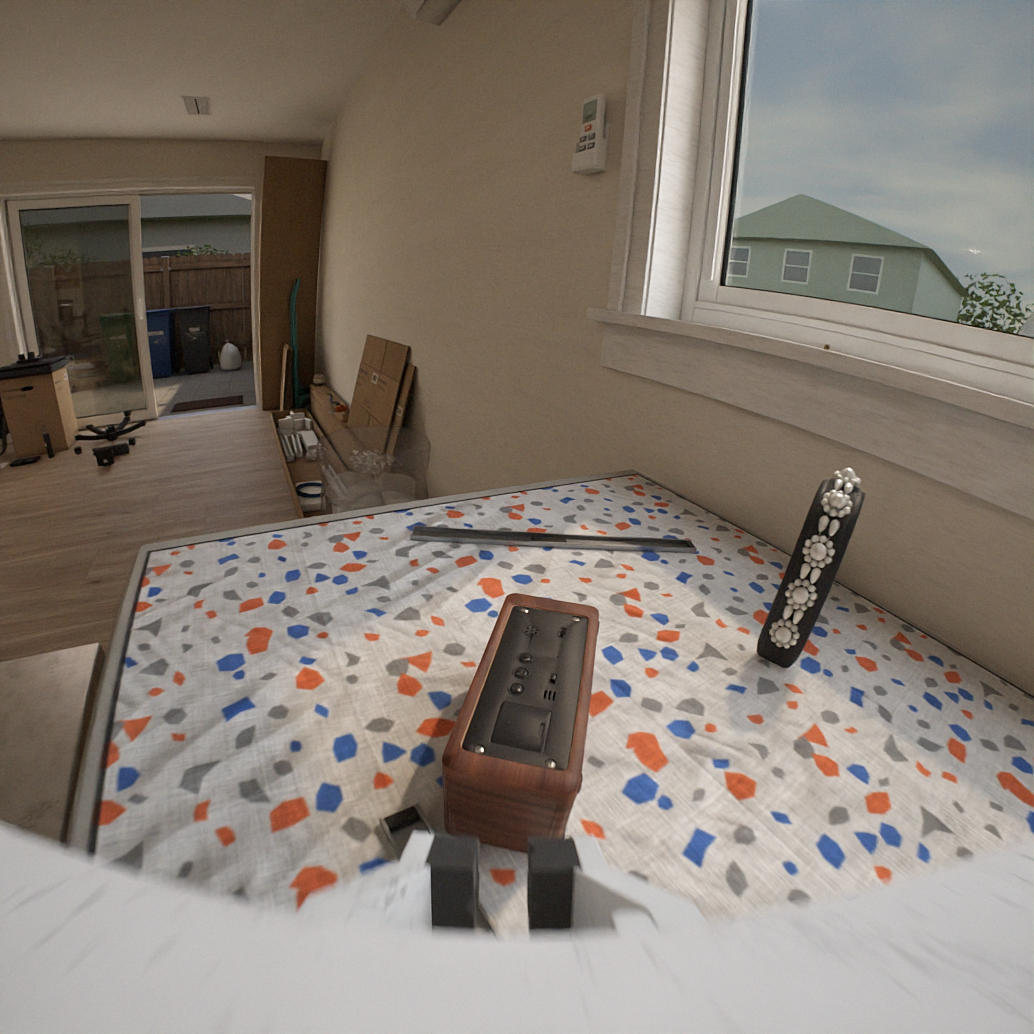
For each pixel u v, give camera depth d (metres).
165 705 0.267
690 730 0.298
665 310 0.780
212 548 0.461
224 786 0.224
